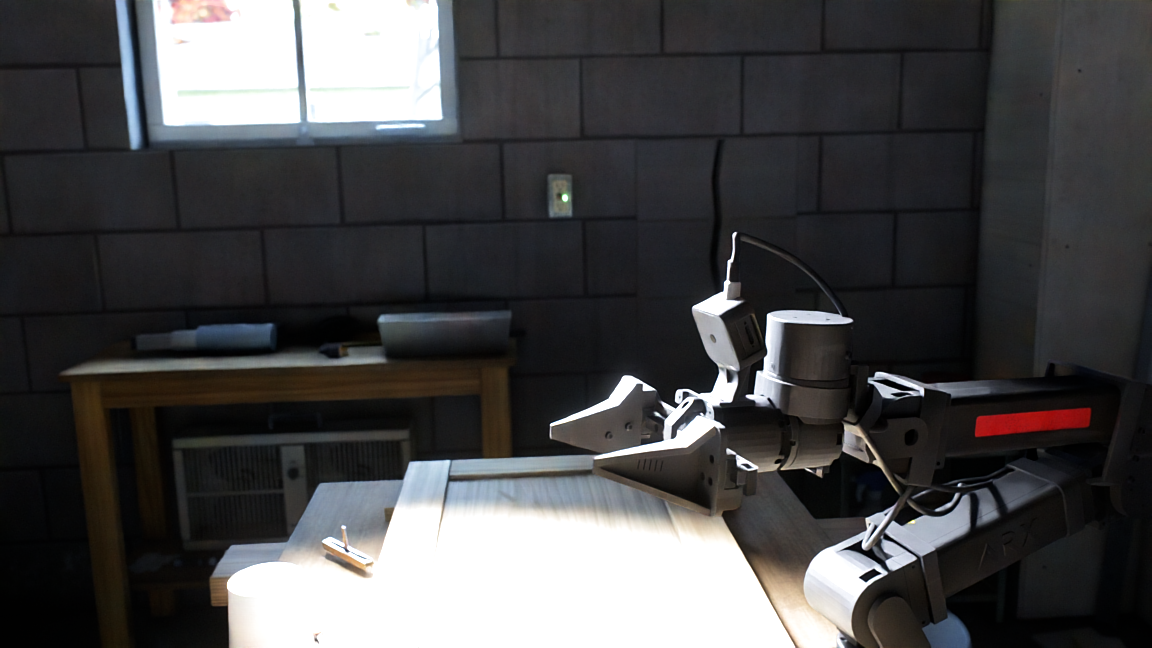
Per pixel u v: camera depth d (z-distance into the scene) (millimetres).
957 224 2508
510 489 1210
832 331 679
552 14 2348
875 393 703
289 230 2404
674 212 2455
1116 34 2142
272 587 834
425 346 2174
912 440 737
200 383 2113
